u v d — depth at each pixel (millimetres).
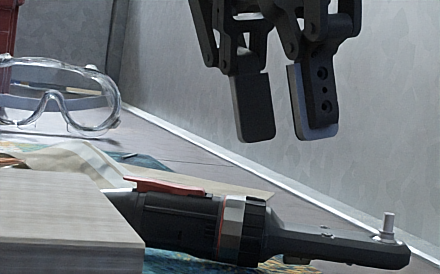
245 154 826
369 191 576
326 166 646
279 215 533
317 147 665
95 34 1519
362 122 597
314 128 333
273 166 751
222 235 354
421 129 521
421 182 514
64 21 1492
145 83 1302
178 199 362
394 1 571
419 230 511
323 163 652
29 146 684
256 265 362
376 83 583
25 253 126
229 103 891
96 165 509
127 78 1445
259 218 357
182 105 1075
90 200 165
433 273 426
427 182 508
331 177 635
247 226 354
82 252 130
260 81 385
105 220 148
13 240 125
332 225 525
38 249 127
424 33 529
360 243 358
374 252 356
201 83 1002
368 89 593
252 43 392
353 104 613
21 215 142
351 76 621
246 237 353
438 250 475
